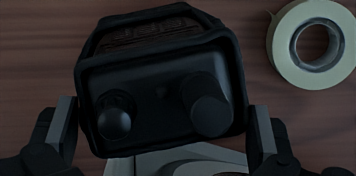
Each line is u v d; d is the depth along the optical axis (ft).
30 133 1.407
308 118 1.438
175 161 1.188
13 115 1.397
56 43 1.372
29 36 1.366
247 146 0.910
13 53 1.371
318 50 1.409
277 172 0.759
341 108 1.438
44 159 0.759
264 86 1.418
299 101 1.429
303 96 1.428
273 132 0.865
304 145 1.450
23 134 1.407
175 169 1.134
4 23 1.358
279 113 1.432
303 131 1.444
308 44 1.405
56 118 0.842
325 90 1.428
